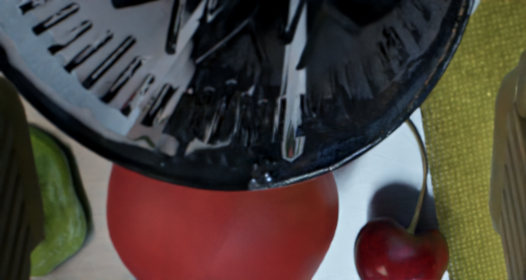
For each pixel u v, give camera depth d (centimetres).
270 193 31.4
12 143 19.5
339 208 34.7
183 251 31.4
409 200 37.5
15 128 19.4
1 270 17.9
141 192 31.6
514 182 19.2
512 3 34.7
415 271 35.6
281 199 31.6
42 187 37.9
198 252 31.3
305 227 32.4
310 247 32.8
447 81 35.8
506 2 34.7
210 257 31.3
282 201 31.6
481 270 37.9
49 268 39.1
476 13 34.9
